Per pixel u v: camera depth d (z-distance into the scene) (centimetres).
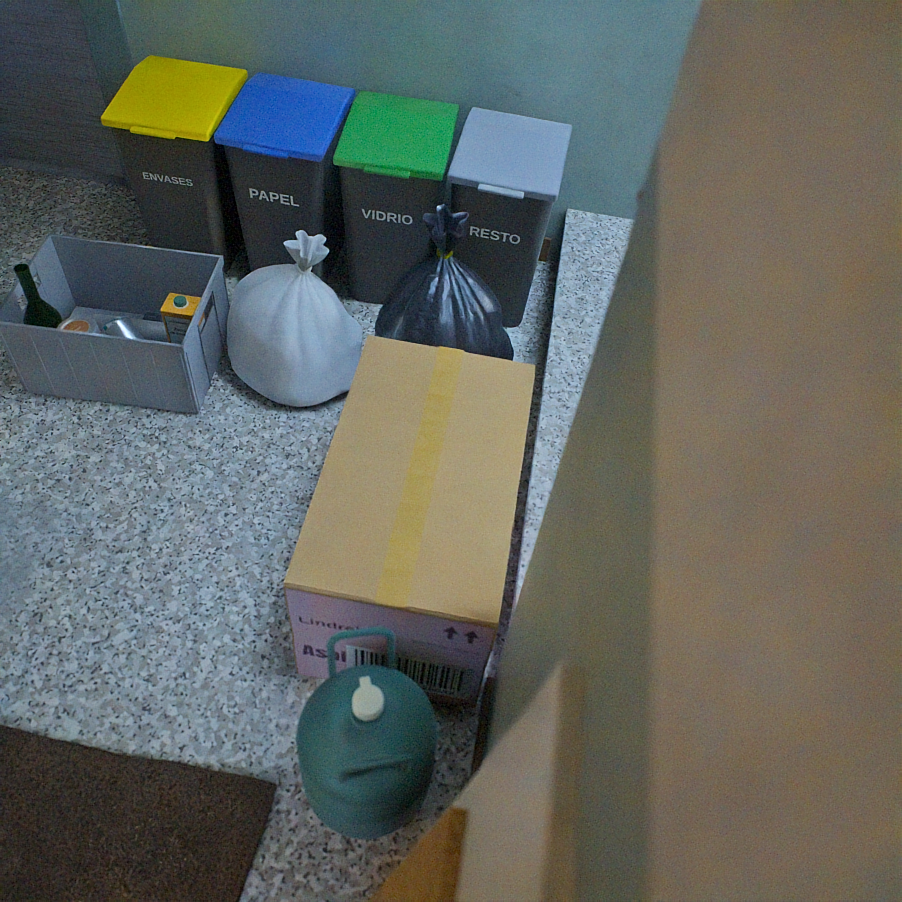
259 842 129.6
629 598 42.7
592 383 76.8
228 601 155.9
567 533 74.7
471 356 155.8
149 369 173.1
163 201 196.4
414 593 123.2
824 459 21.6
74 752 135.5
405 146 180.8
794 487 23.2
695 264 41.6
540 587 90.3
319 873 128.1
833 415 21.5
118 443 177.1
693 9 173.2
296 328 171.6
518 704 90.8
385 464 138.0
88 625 150.6
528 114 197.2
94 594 154.6
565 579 70.1
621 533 48.3
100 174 236.3
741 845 22.3
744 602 25.6
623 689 40.2
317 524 129.5
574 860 44.4
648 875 30.4
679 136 53.6
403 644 131.5
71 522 164.0
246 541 164.4
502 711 110.9
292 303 170.6
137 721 140.5
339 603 124.1
